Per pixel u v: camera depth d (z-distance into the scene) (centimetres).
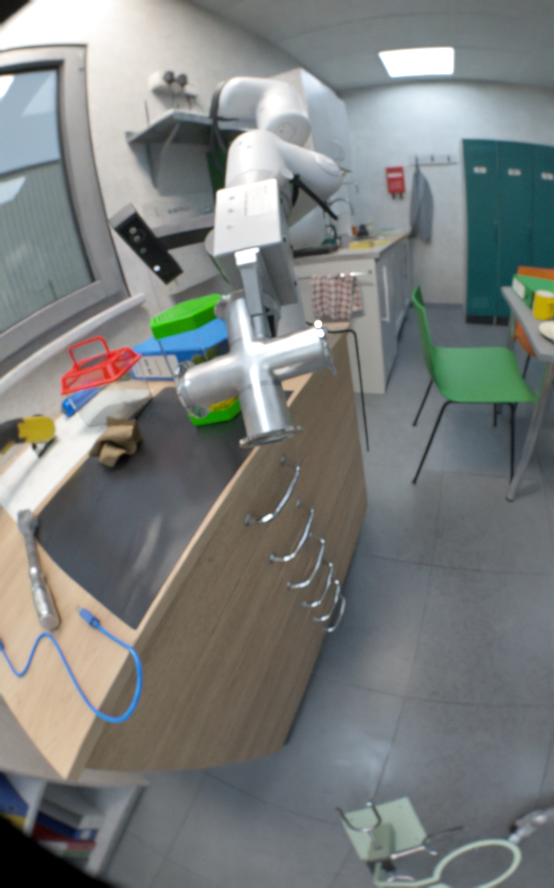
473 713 61.8
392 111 207.8
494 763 46.0
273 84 31.5
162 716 23.0
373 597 100.7
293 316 60.8
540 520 113.0
